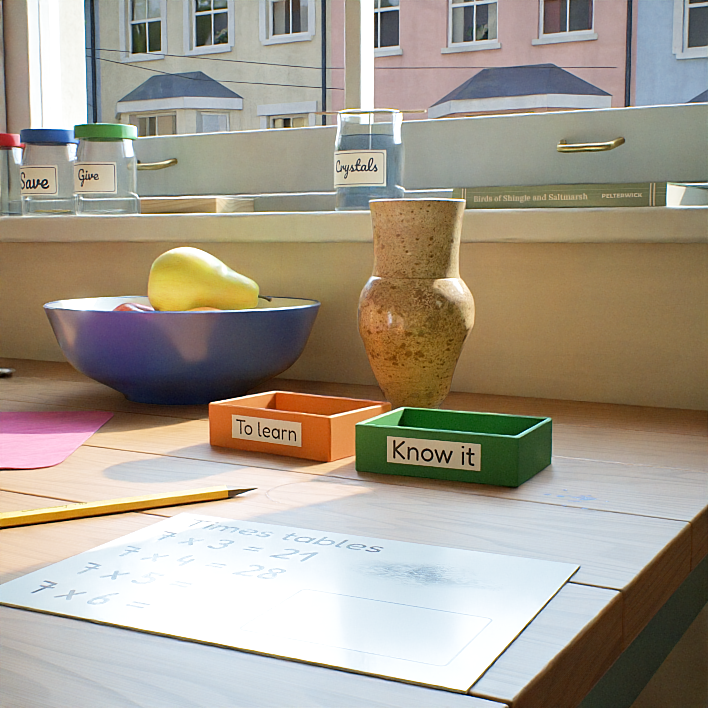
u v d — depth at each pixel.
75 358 0.924
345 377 1.086
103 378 0.921
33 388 1.047
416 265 0.792
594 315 0.953
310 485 0.635
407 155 1.188
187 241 1.136
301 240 1.064
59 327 0.921
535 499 0.600
